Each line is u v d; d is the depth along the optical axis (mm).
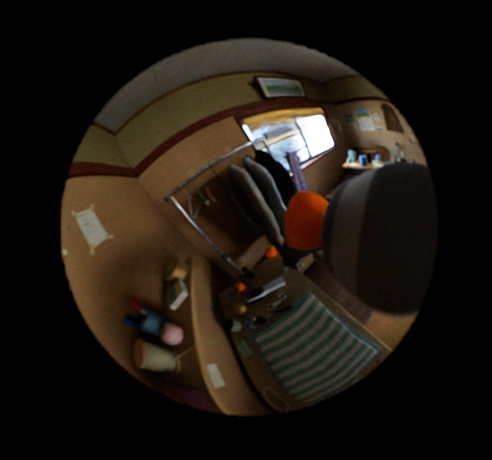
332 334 221
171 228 762
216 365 206
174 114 501
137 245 342
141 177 595
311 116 973
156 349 88
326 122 1125
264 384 150
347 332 191
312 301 370
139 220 435
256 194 525
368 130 834
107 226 208
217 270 1065
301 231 201
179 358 105
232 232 1108
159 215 686
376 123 558
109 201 247
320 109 955
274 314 416
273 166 538
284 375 164
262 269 659
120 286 166
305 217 186
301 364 182
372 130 754
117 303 121
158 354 79
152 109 374
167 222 752
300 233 206
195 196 854
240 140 821
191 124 593
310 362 174
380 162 650
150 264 360
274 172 593
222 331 424
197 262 809
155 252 439
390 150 660
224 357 270
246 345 337
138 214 447
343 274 67
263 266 673
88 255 89
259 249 1326
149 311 157
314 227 184
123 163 416
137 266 284
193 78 328
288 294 462
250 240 1228
